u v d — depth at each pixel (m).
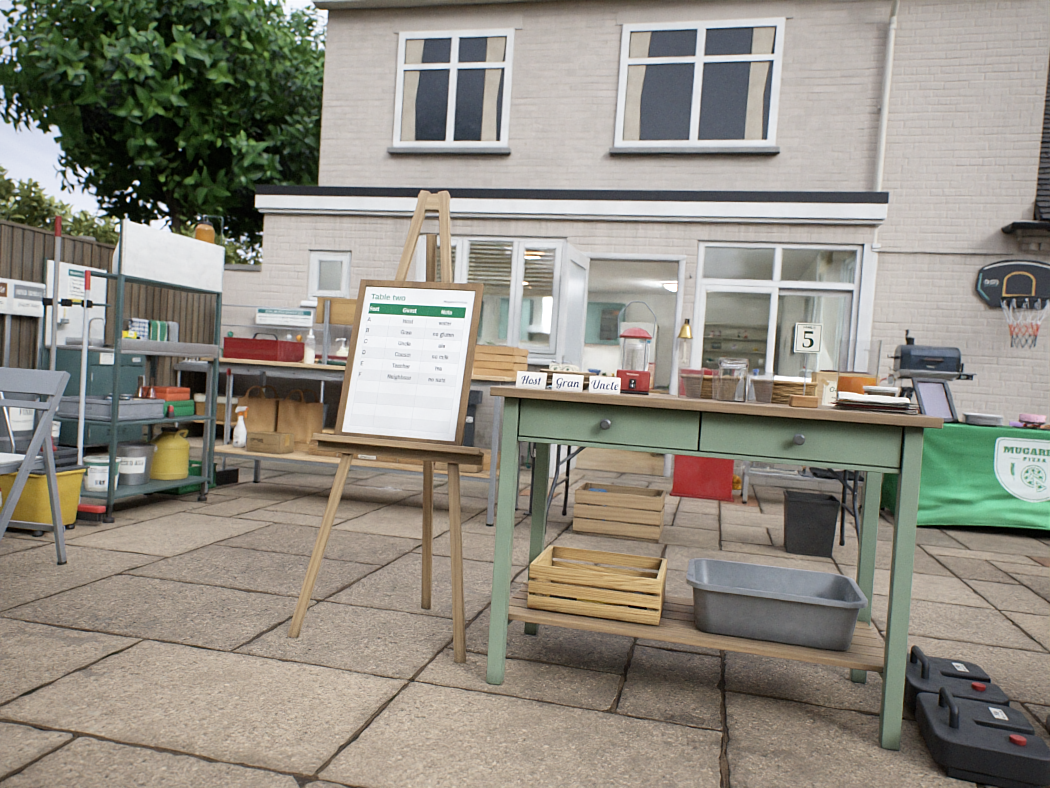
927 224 8.196
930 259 8.218
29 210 7.127
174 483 4.729
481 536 4.465
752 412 2.176
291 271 8.600
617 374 2.508
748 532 5.116
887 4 8.248
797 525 4.533
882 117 8.186
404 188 8.202
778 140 8.510
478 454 2.595
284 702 2.189
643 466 8.471
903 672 2.134
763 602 2.314
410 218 8.278
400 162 9.496
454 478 2.660
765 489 7.268
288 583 3.319
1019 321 8.043
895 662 2.138
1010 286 8.027
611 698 2.357
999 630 3.331
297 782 1.797
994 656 2.992
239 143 10.426
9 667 2.322
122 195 12.480
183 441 4.898
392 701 2.238
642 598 2.404
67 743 1.914
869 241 7.263
